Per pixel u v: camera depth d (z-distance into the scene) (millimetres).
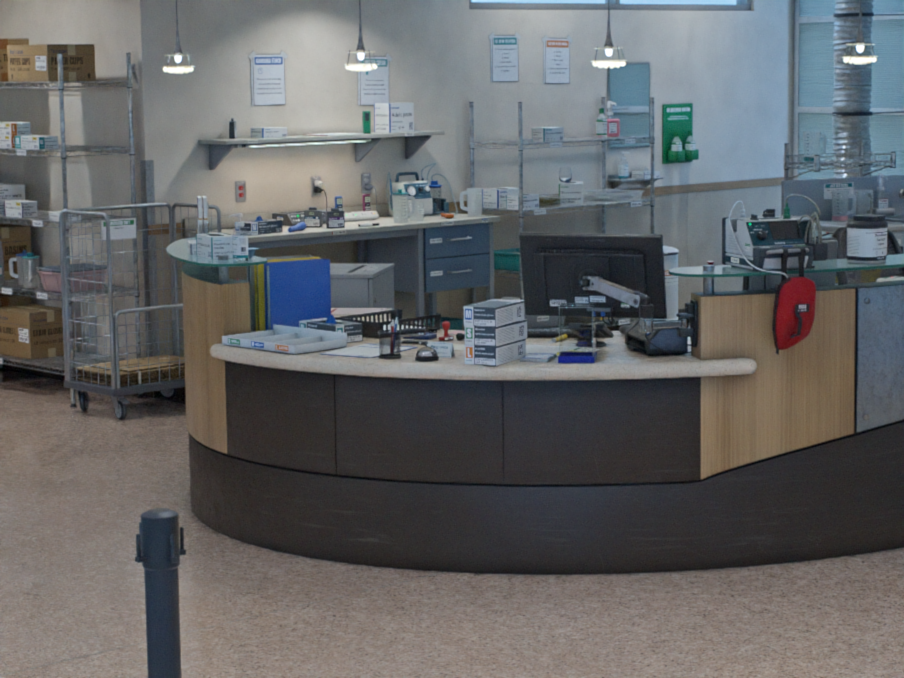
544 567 7514
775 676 6253
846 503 7704
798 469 7609
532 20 13309
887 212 11711
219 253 8197
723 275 7362
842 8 13523
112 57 11589
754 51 14777
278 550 7929
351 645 6648
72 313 12153
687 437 7474
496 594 7253
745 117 14774
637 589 7294
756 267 7385
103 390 10901
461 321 12451
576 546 7499
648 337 7575
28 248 12239
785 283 7345
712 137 14559
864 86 13571
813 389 7585
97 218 11504
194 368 8393
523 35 13268
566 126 13595
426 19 12715
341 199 12181
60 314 11856
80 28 11796
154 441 10283
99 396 11699
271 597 7258
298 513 7835
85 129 11860
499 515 7508
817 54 14824
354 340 8046
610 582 7396
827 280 8006
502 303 7465
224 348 7965
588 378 7361
